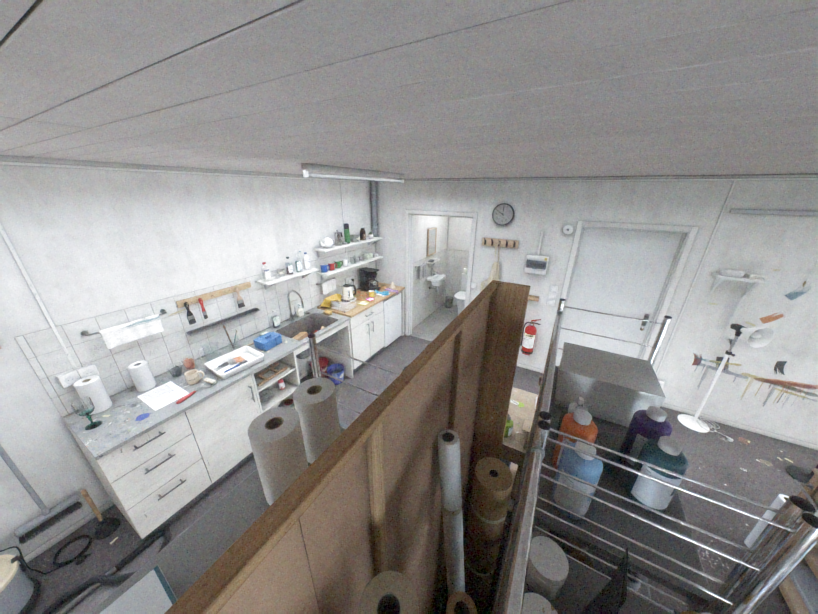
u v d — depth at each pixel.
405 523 0.915
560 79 0.424
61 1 0.257
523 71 0.397
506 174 2.732
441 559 1.502
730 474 2.501
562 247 3.263
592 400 1.027
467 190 3.580
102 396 1.917
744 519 2.156
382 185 4.153
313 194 3.324
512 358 1.473
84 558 1.874
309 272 3.236
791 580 1.700
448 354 0.976
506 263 3.636
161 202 2.120
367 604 0.536
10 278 1.601
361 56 0.360
